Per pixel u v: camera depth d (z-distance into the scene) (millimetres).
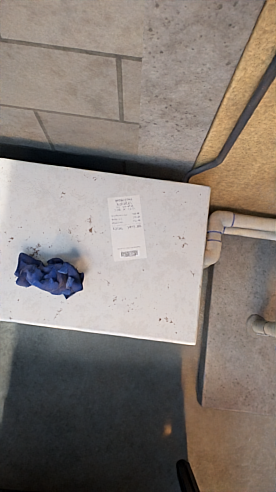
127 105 693
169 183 841
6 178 826
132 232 813
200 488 1351
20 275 741
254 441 1391
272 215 1267
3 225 804
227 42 504
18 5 486
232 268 1418
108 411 1389
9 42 560
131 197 829
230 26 476
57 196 823
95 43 539
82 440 1365
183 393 1414
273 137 742
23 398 1384
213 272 1414
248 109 620
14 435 1358
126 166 995
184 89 622
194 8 455
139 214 822
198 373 1431
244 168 910
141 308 782
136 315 779
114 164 991
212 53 529
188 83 604
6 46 571
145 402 1401
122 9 471
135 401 1400
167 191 837
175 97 648
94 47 548
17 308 770
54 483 1332
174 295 791
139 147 867
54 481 1334
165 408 1400
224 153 792
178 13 466
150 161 941
